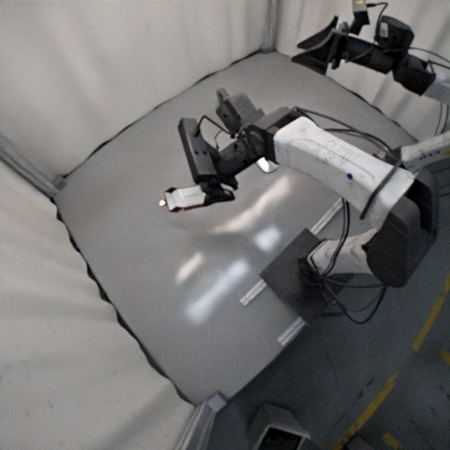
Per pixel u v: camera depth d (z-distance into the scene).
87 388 0.308
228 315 0.623
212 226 0.715
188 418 0.460
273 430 1.127
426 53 0.533
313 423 1.167
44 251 0.499
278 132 0.306
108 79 0.675
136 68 0.718
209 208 0.736
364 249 0.290
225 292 0.645
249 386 1.281
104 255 0.696
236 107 0.368
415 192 0.224
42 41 0.423
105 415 0.281
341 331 1.367
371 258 0.270
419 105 0.706
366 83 0.842
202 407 0.484
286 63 1.002
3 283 0.284
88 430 0.225
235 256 0.680
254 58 1.023
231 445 1.143
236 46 0.946
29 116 0.549
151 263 0.682
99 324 0.518
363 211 0.252
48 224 0.625
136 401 0.375
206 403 0.511
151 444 0.301
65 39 0.467
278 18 0.889
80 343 0.379
